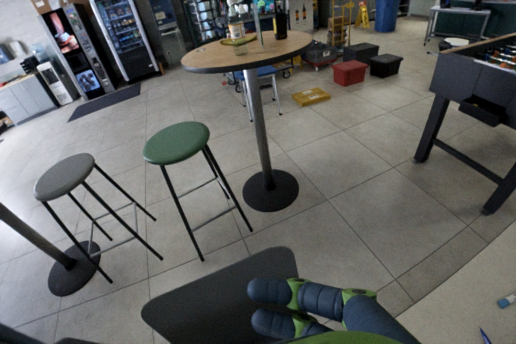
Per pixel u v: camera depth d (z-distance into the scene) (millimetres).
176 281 1296
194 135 1052
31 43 4019
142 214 1754
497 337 340
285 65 3301
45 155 2911
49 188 926
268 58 822
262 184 1766
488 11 2999
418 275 1095
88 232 1686
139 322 1132
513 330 341
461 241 1173
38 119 4382
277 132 2340
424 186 1524
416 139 1923
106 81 4453
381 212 1434
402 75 3004
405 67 3219
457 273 446
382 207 1461
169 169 2150
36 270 1457
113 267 1418
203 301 509
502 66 924
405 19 6185
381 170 1714
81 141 3010
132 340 1061
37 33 3973
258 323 113
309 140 2151
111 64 4967
